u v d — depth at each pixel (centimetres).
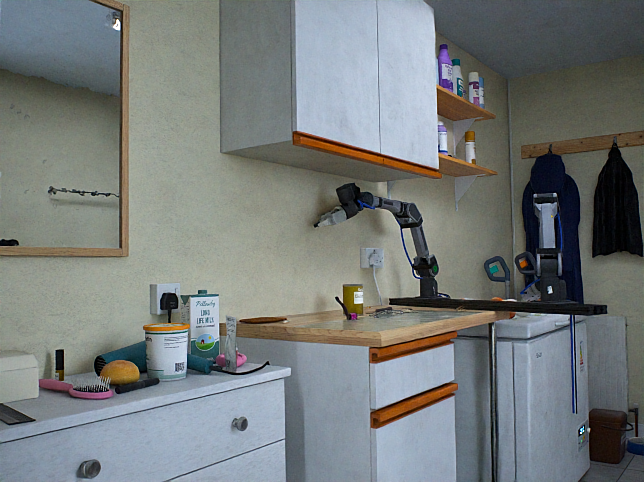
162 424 129.5
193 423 136.4
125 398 125.7
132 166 172.6
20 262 145.4
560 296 216.0
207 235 194.7
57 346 152.2
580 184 396.8
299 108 183.4
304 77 186.0
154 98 179.7
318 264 241.6
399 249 294.4
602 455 329.2
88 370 158.8
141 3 177.1
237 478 146.7
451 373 200.8
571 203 389.1
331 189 250.8
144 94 176.9
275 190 222.4
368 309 249.8
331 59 198.1
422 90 250.0
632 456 338.7
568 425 280.8
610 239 376.2
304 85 185.9
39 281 149.1
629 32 341.2
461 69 364.2
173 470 131.3
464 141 363.1
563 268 389.0
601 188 379.8
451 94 297.2
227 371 151.1
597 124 391.5
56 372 146.2
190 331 166.5
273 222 220.8
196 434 137.0
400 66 235.6
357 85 210.1
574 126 399.9
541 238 221.0
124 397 126.7
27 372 125.7
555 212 226.1
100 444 117.3
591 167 393.0
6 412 112.5
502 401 243.7
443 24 328.4
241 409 148.8
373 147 217.0
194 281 189.5
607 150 387.6
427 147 251.5
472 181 343.8
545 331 256.1
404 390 175.1
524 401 238.5
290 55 184.1
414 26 246.7
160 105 181.4
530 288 249.3
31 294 147.3
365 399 164.1
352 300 218.6
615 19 322.7
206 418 139.6
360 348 165.5
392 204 245.7
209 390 139.1
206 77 196.9
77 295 157.2
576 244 388.2
